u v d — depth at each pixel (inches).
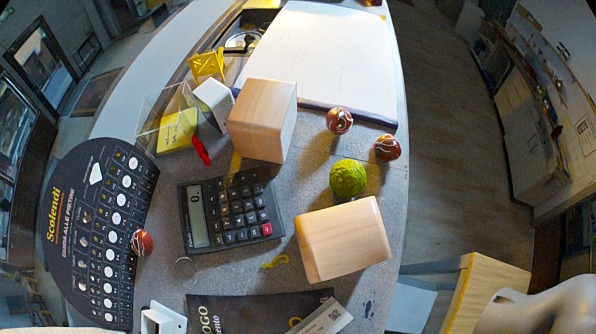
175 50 16.85
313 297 12.54
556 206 30.69
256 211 14.13
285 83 13.07
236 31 24.67
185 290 12.75
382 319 12.12
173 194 15.00
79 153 8.35
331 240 10.07
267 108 12.43
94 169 9.76
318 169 15.58
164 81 17.18
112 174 11.31
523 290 12.77
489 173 58.11
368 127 16.72
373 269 13.33
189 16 16.18
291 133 15.95
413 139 61.60
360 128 16.68
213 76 18.77
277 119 12.17
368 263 9.68
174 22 14.52
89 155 9.24
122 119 13.13
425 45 80.29
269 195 14.52
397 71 19.09
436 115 65.12
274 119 12.17
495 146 62.09
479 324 12.38
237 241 13.41
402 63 73.44
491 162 59.61
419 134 62.26
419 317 36.46
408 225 53.28
